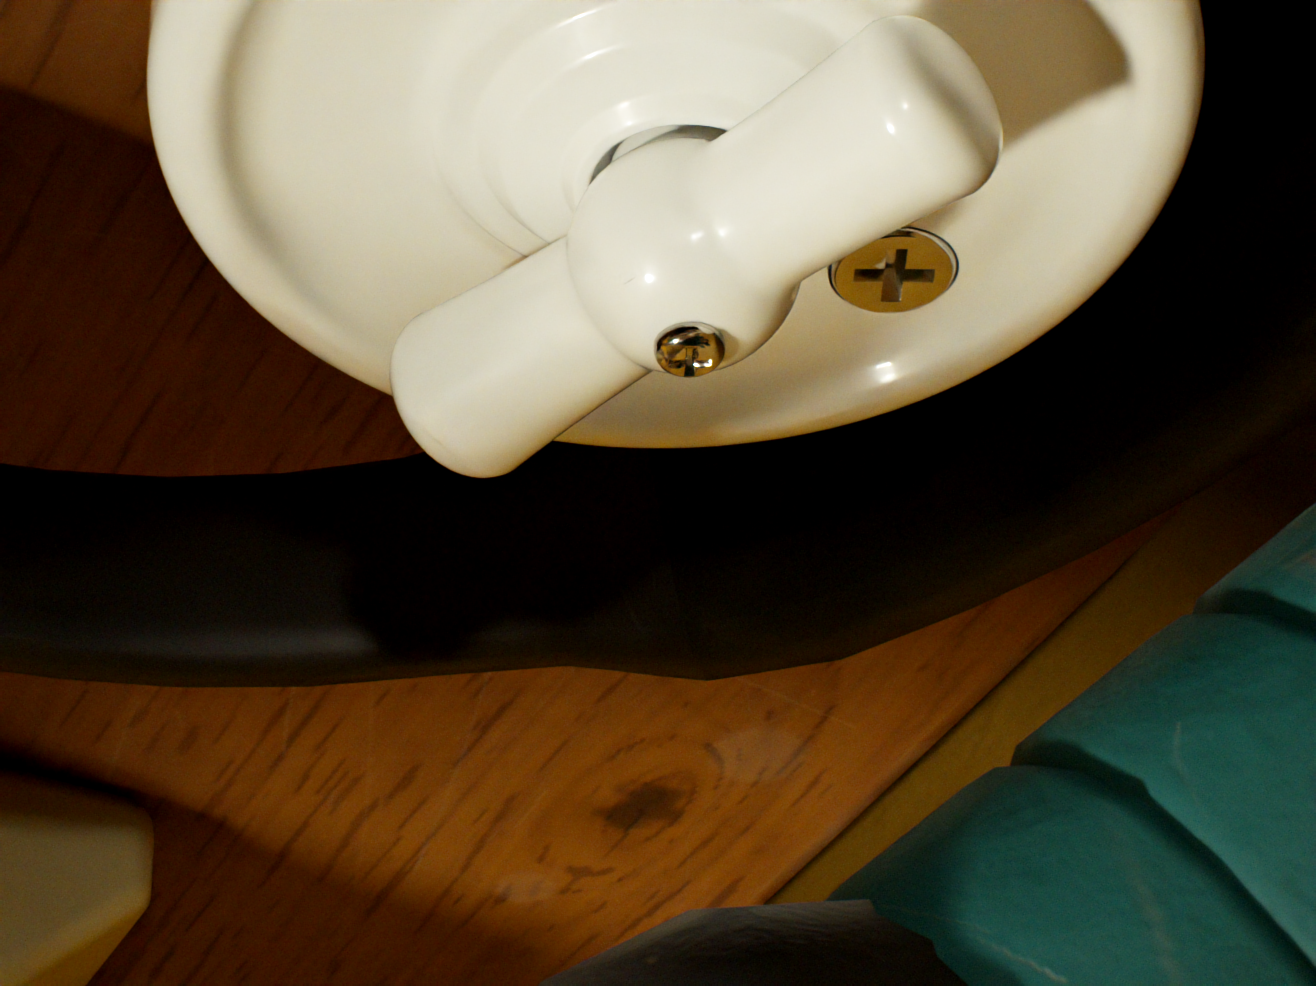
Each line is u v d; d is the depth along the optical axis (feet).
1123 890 0.274
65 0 0.865
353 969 1.241
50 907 1.101
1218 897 0.273
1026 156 0.715
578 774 1.141
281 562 0.903
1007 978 0.271
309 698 1.105
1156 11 0.672
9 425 0.996
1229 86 0.836
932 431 0.867
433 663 0.894
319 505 0.915
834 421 0.769
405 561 0.905
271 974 1.244
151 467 1.011
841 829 1.175
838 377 0.764
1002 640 1.085
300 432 0.999
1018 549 0.848
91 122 0.899
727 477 0.890
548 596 0.894
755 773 1.142
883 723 1.120
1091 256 0.727
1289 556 0.301
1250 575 0.303
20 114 0.896
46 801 1.126
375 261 0.738
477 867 1.186
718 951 0.277
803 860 1.189
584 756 1.133
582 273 0.669
